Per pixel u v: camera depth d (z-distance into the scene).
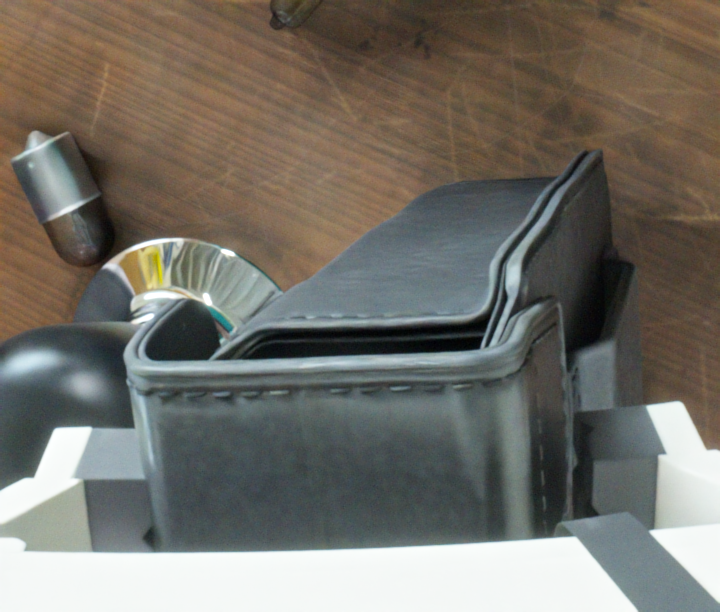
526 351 0.162
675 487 0.165
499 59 0.301
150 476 0.169
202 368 0.164
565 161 0.298
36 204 0.316
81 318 0.312
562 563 0.130
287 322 0.186
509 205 0.263
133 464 0.174
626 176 0.294
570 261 0.225
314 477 0.162
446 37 0.303
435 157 0.306
